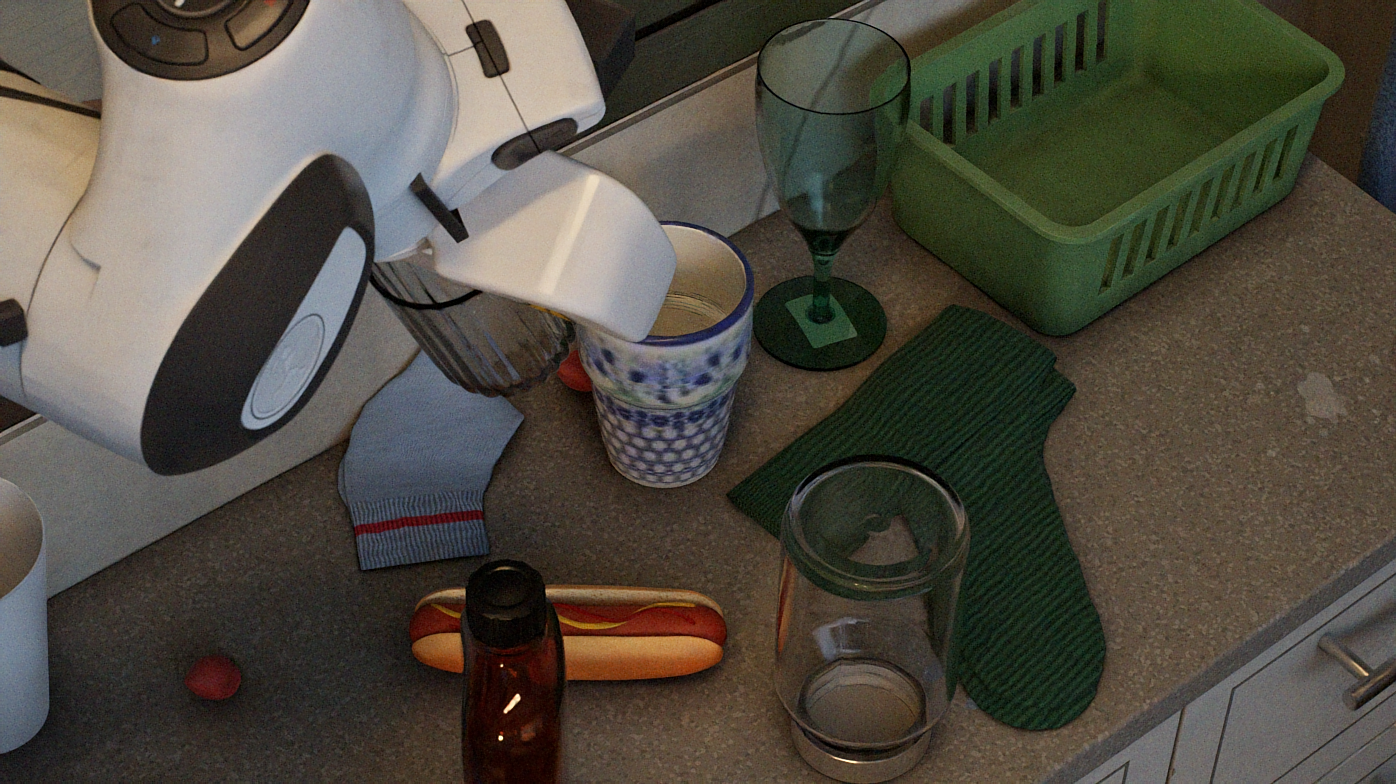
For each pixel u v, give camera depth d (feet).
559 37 3.277
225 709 4.526
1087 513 4.844
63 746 4.466
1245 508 4.857
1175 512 4.848
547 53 3.268
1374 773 5.583
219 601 4.680
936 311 5.175
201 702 4.535
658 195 5.107
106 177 2.837
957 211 5.111
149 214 2.832
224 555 4.749
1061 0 5.358
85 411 2.911
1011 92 5.602
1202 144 5.492
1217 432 4.979
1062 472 4.908
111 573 4.716
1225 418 5.002
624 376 4.634
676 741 4.501
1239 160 5.132
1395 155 5.570
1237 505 4.861
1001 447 4.903
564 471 4.893
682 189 5.141
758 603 4.698
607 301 3.422
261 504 4.829
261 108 2.813
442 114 3.181
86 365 2.874
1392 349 5.128
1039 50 5.606
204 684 4.470
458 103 3.234
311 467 4.889
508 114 3.241
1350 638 5.070
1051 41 5.401
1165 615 4.691
